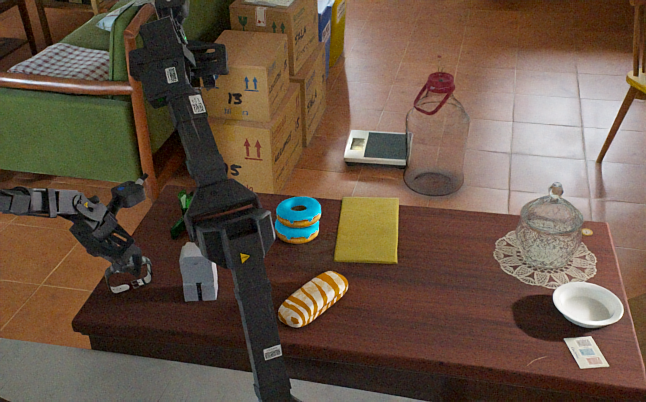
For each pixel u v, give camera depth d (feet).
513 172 11.306
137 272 4.675
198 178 3.351
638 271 9.330
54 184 11.172
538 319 4.524
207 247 3.155
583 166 11.423
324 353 4.350
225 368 4.628
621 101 13.225
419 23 16.650
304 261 5.011
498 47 15.400
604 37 15.690
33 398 4.222
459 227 5.320
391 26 16.516
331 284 4.639
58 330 8.576
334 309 4.608
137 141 9.718
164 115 10.076
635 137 12.145
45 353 4.503
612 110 12.948
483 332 4.432
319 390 4.213
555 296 4.565
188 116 3.415
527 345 4.344
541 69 14.442
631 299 6.693
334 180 11.178
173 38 3.483
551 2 17.550
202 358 4.617
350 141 11.834
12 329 8.612
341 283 4.659
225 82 10.002
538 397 4.302
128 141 9.594
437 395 4.435
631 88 10.751
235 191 3.361
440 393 4.425
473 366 4.214
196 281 4.637
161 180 10.243
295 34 11.253
